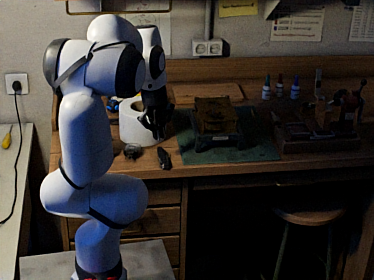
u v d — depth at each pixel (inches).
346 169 79.96
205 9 91.10
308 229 111.45
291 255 114.70
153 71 64.65
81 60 48.97
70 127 49.05
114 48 49.73
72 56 49.22
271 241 109.11
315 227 111.68
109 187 55.60
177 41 93.06
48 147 99.05
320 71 79.29
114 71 48.79
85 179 52.74
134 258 69.66
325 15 94.24
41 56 91.11
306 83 96.23
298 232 110.66
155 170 74.35
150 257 69.90
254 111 87.51
